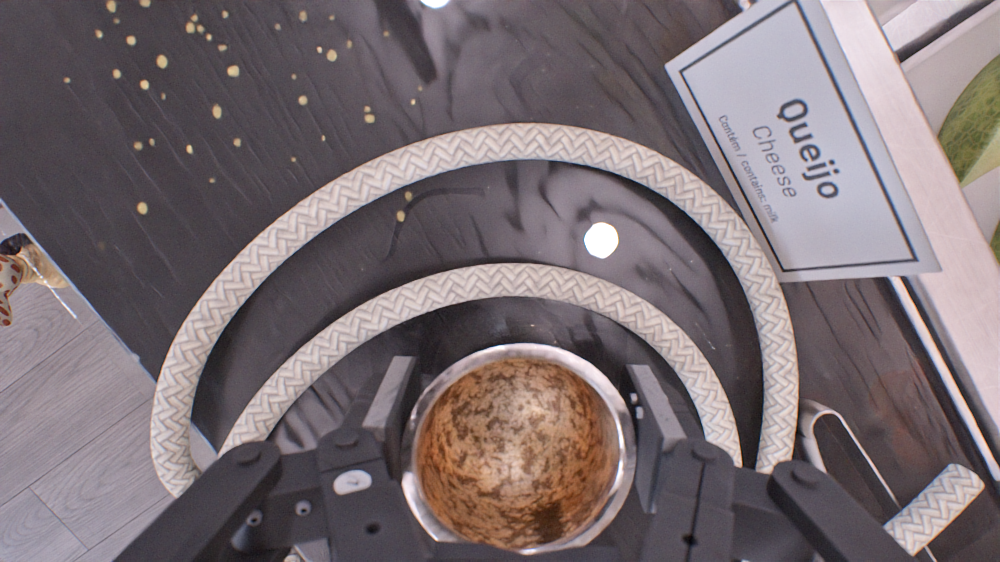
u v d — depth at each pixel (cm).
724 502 9.3
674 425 11.7
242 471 9.6
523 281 14.6
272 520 10.0
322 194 13.9
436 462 14.4
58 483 106.5
